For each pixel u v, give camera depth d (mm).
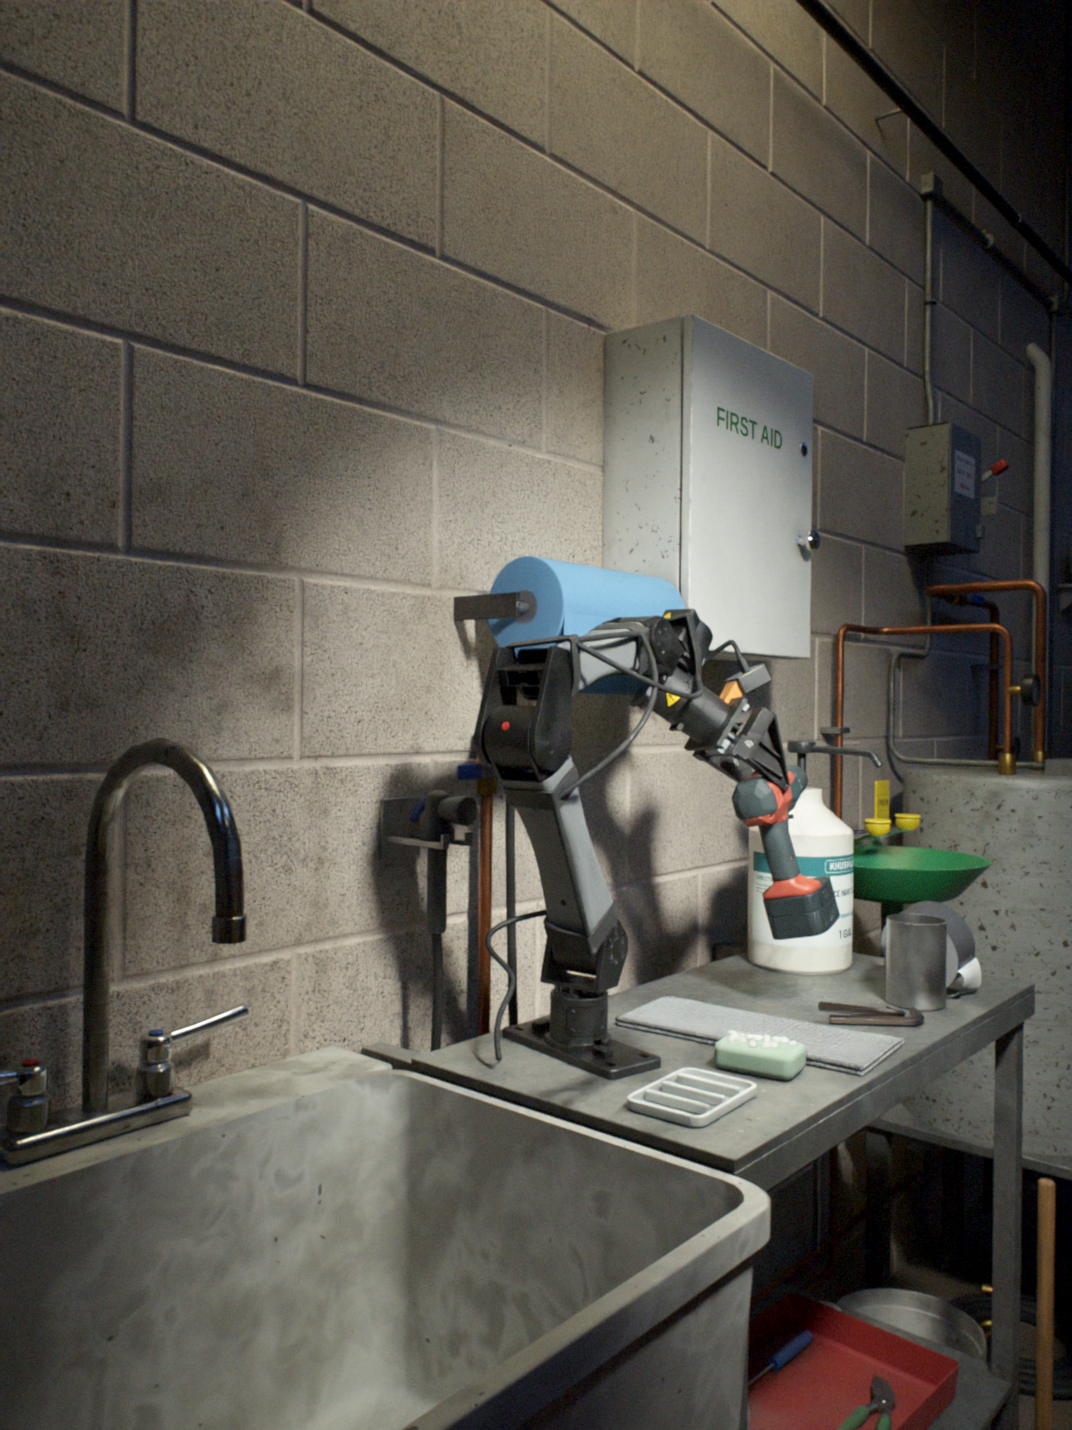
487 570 1428
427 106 1339
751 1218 834
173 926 1091
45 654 991
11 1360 855
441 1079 1187
